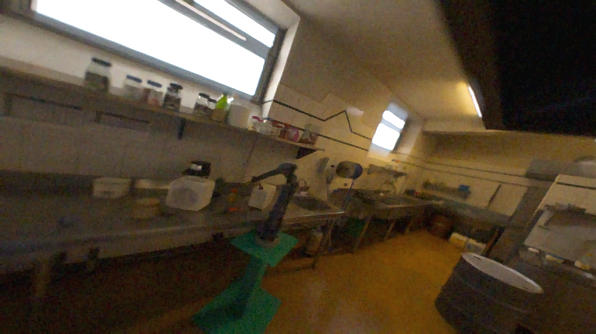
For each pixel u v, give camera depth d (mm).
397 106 3051
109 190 974
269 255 952
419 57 1715
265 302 1267
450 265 2467
